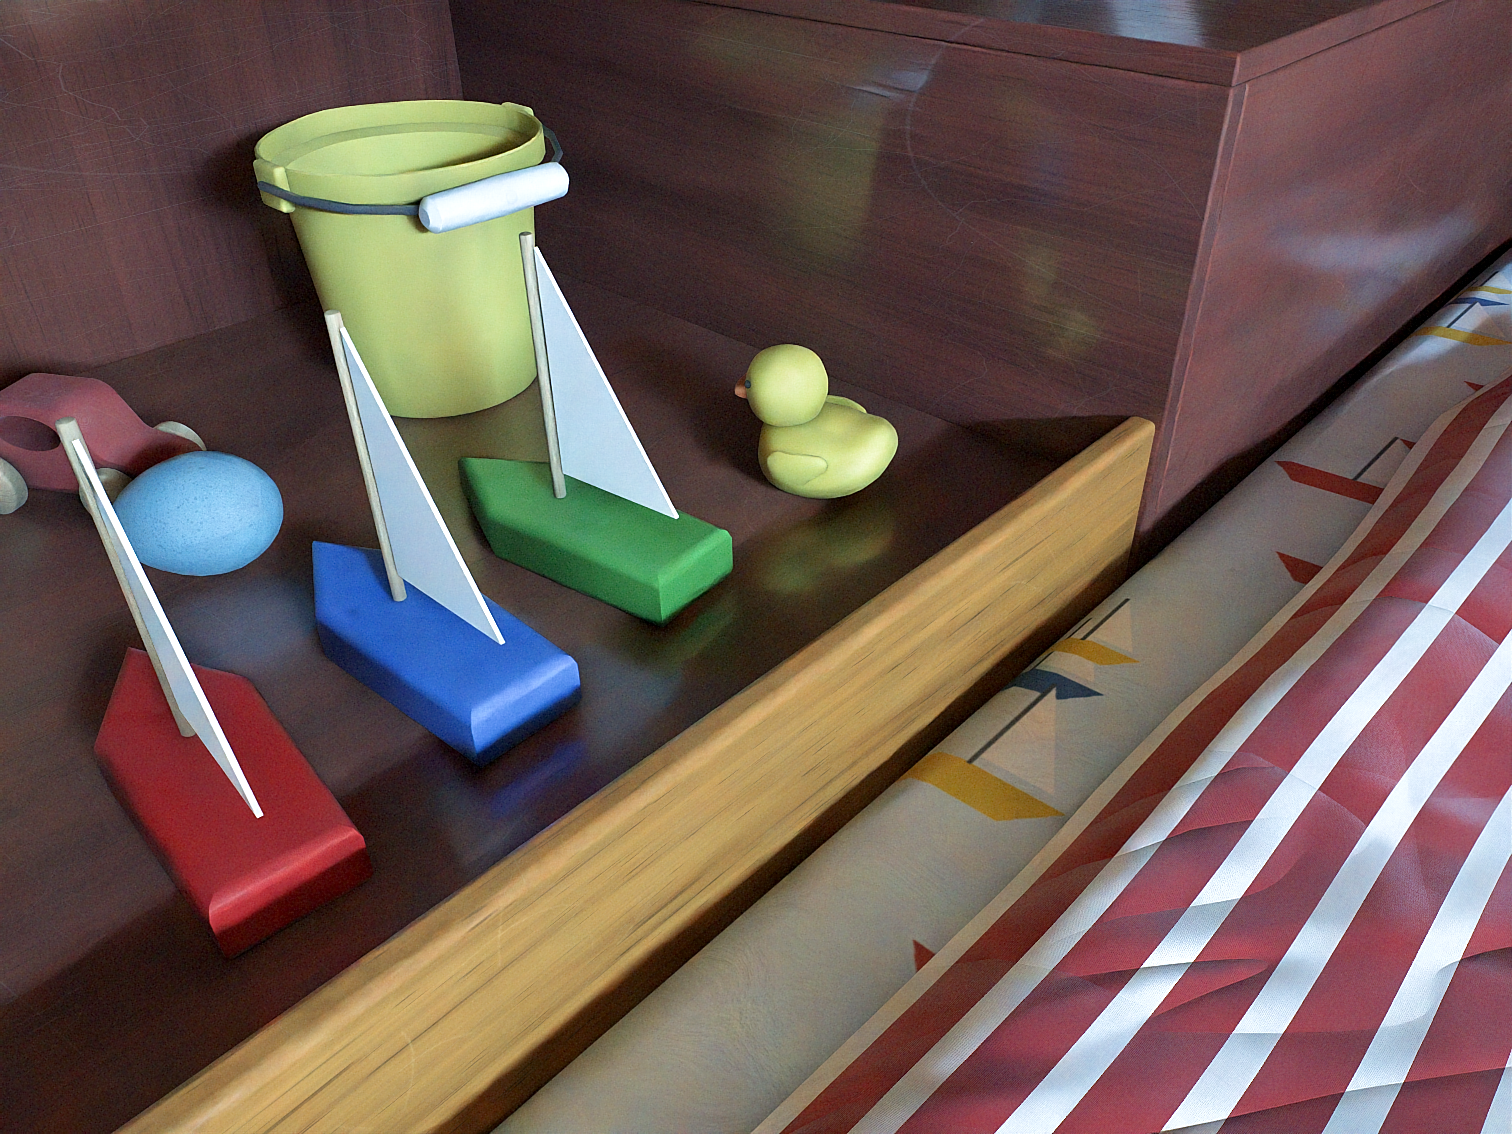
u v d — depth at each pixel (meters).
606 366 0.752
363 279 0.637
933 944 0.410
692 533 0.535
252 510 0.538
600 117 0.785
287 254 0.830
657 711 0.480
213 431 0.685
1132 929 0.361
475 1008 0.357
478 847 0.421
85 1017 0.366
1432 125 0.730
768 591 0.548
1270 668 0.466
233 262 0.804
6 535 0.596
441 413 0.693
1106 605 0.580
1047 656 0.550
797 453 0.585
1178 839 0.389
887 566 0.564
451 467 0.647
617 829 0.376
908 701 0.499
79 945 0.389
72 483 0.602
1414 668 0.452
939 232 0.633
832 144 0.658
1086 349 0.601
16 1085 0.348
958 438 0.668
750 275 0.750
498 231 0.648
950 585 0.485
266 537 0.550
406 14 0.826
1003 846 0.447
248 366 0.758
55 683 0.499
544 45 0.793
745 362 0.755
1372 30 0.594
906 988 0.376
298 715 0.481
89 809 0.439
